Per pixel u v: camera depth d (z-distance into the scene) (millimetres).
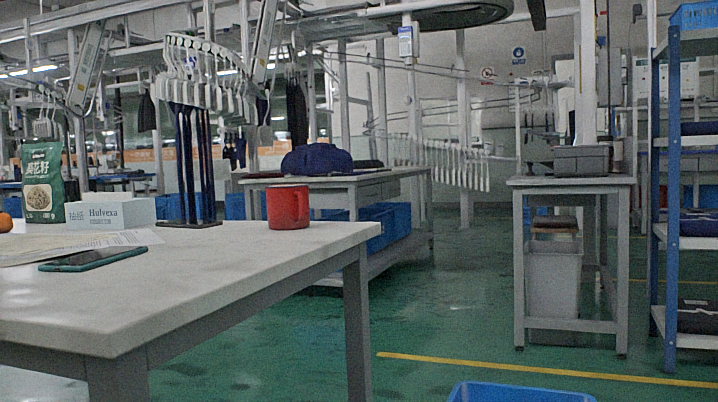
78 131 5016
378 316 2844
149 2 4436
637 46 6797
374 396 1896
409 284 3510
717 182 6606
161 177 7441
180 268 686
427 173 4677
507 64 7449
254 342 2517
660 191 5865
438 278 3639
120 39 5501
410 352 2305
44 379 2144
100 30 5021
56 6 4774
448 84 7797
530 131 2881
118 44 10129
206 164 3965
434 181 8030
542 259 2261
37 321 469
